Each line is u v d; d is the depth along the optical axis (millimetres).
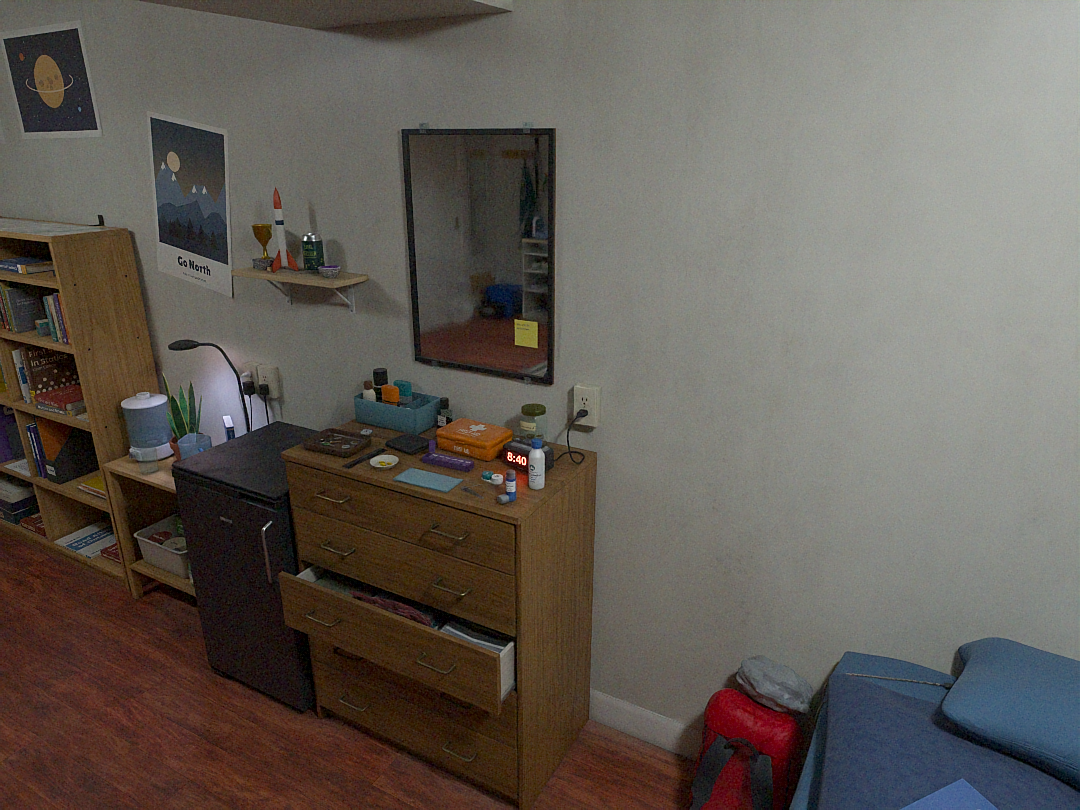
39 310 3051
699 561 2086
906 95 1512
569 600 2128
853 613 1907
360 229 2324
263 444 2527
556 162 1932
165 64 2524
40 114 2950
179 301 2878
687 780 2227
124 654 2765
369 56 2114
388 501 1964
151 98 2609
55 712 2487
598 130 1851
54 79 2838
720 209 1763
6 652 2775
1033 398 1564
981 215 1511
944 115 1490
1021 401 1577
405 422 2237
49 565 3337
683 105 1732
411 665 1990
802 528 1905
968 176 1502
